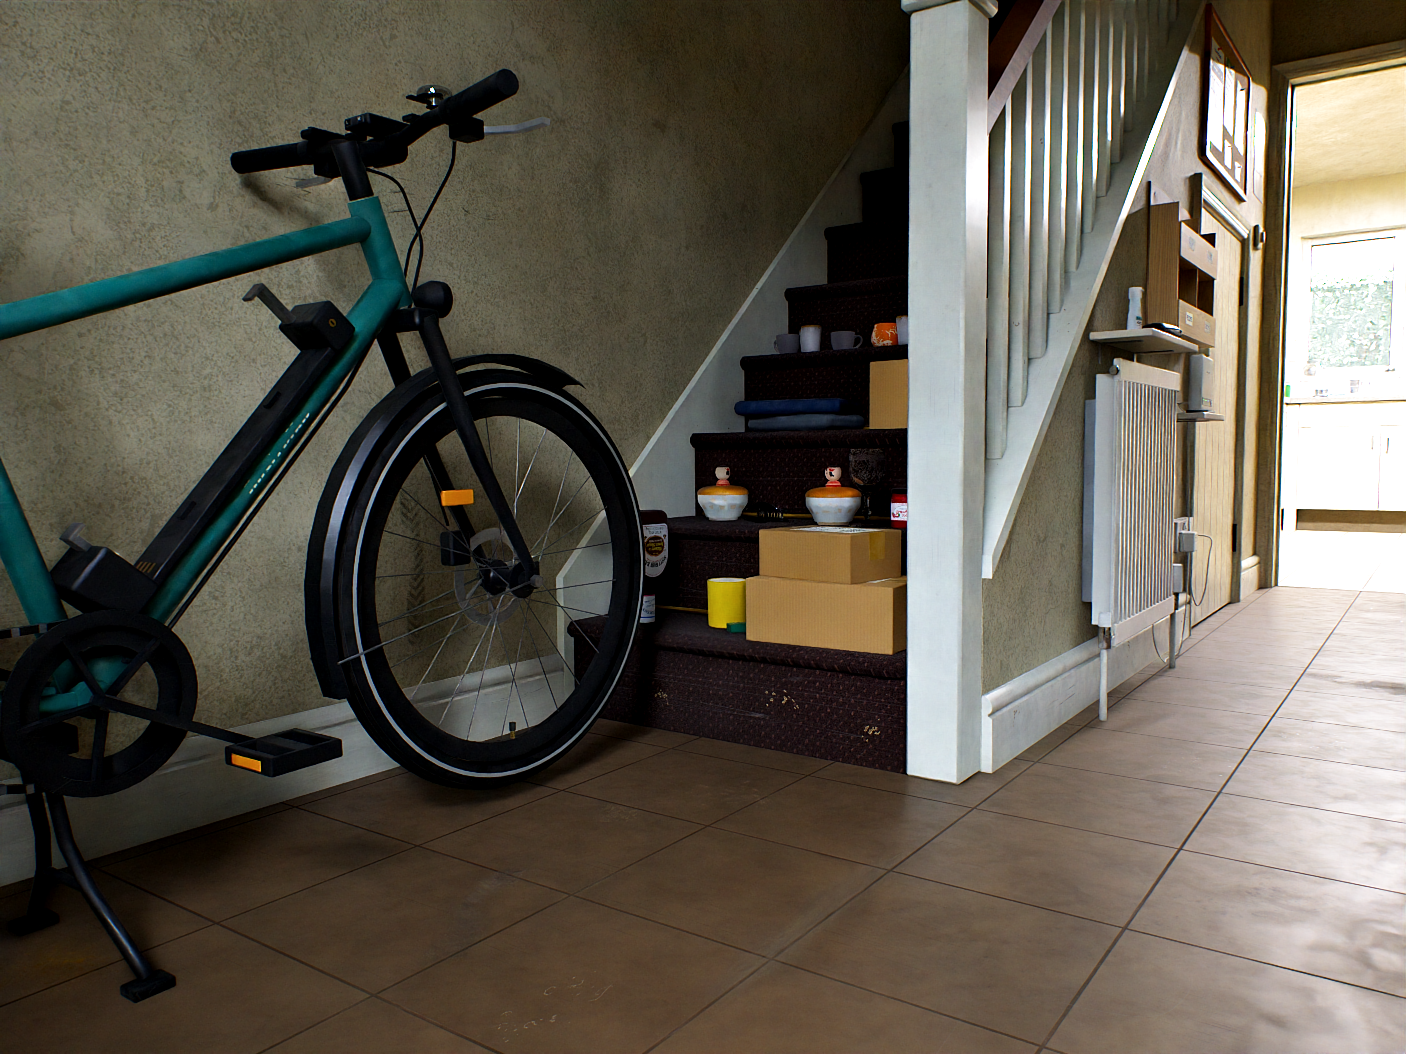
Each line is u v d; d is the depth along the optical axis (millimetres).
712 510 2391
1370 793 1711
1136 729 2111
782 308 2914
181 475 1579
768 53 2847
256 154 1572
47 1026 1044
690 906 1301
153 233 1534
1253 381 4075
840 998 1079
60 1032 1033
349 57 1790
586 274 2289
